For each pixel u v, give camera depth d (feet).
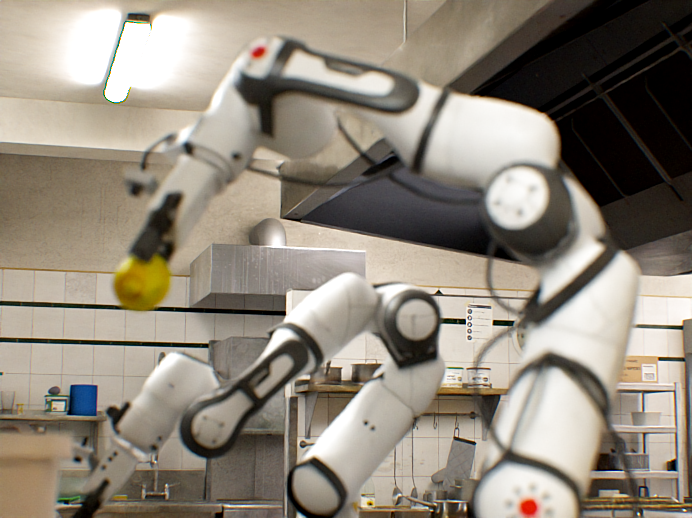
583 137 13.882
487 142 4.967
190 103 24.118
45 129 23.884
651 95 12.222
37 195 27.859
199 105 24.254
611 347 4.617
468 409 22.267
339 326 7.286
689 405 31.000
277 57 5.257
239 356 25.963
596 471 28.405
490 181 4.747
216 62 21.530
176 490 27.572
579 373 4.579
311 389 20.584
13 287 27.434
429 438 22.012
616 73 12.588
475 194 16.444
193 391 7.274
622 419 30.687
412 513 19.852
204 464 27.967
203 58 21.314
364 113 5.145
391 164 15.767
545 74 13.627
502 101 14.757
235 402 7.020
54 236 27.832
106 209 28.205
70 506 16.863
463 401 22.263
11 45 20.704
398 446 21.849
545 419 4.533
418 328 7.167
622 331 4.643
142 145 24.318
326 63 5.228
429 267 29.974
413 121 5.080
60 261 27.792
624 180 13.766
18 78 22.567
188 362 7.247
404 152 5.172
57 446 5.035
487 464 4.571
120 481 7.163
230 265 25.678
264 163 25.271
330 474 7.067
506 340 22.627
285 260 25.987
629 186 13.773
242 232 28.929
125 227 28.259
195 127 5.609
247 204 29.048
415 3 18.590
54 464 5.086
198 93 23.430
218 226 28.804
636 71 12.308
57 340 27.520
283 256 25.987
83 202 28.096
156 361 28.005
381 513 19.741
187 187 5.411
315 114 5.466
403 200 16.178
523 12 8.466
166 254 5.676
